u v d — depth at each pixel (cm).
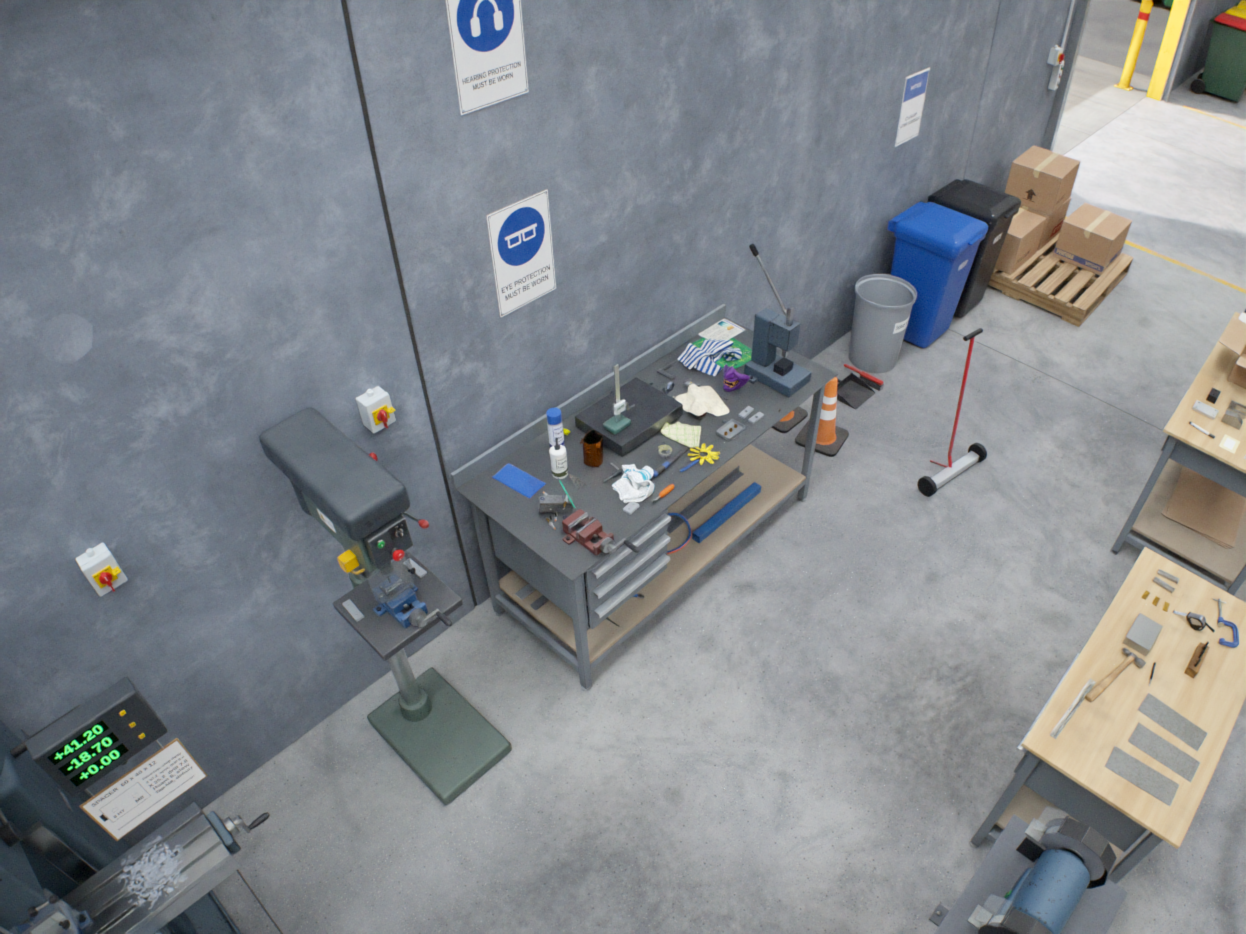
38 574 241.7
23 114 182.8
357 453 266.5
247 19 212.4
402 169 273.7
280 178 243.5
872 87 465.8
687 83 353.9
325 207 259.6
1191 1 914.5
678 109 357.9
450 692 381.3
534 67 292.0
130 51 194.5
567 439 384.2
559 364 382.7
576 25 295.8
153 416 248.8
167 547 274.0
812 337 560.3
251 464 284.9
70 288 212.1
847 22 417.3
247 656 324.3
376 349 302.3
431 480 356.8
